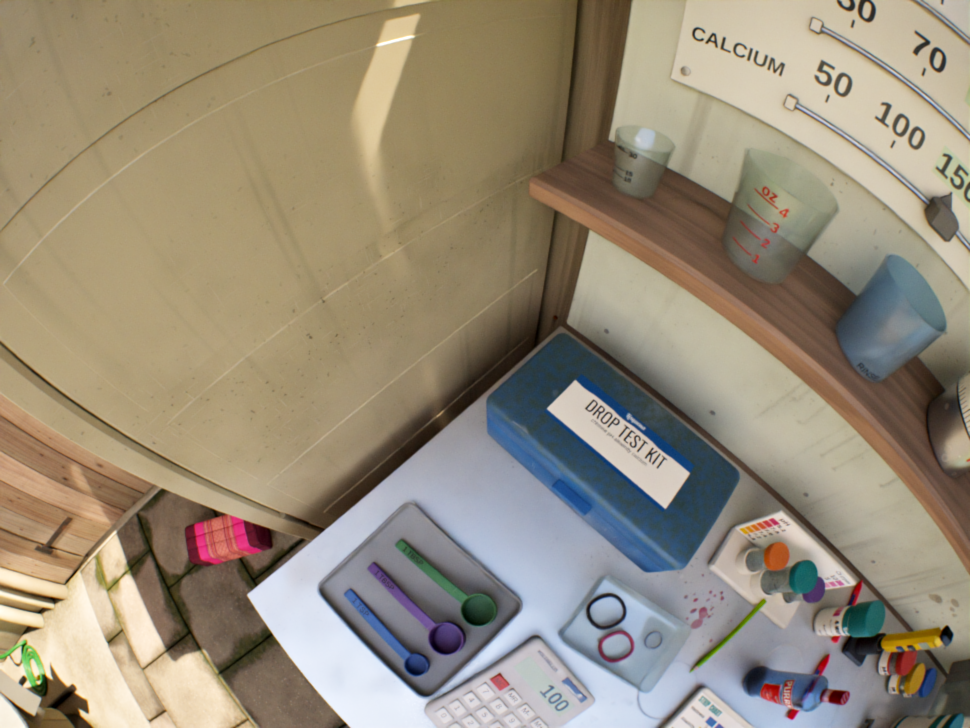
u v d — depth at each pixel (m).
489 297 0.445
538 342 0.672
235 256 0.189
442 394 0.516
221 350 0.220
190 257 0.167
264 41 0.120
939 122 0.073
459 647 0.301
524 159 0.322
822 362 0.168
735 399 0.369
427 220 0.292
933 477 0.119
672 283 0.349
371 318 0.317
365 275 0.280
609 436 0.352
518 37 0.217
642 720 0.263
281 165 0.176
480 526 0.392
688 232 0.223
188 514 1.189
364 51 0.160
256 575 1.090
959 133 0.063
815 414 0.287
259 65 0.128
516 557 0.373
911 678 0.144
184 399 0.216
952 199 0.091
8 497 0.580
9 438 0.561
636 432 0.353
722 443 0.425
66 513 0.845
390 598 0.347
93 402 0.156
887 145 0.116
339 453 0.413
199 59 0.104
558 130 0.328
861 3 0.066
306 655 0.310
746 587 0.321
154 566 1.056
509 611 0.339
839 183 0.166
